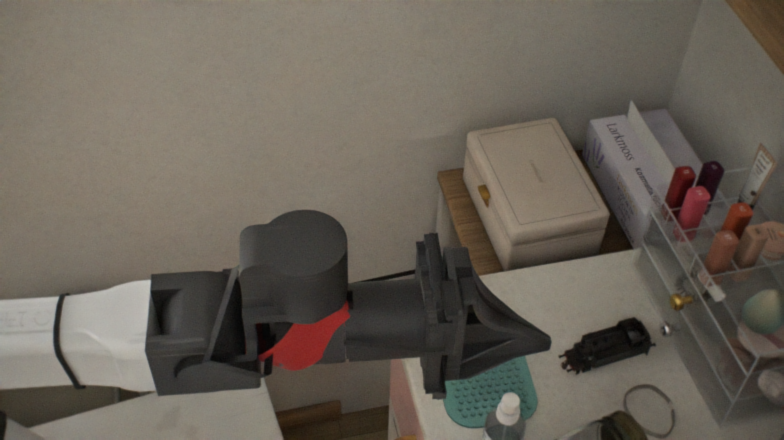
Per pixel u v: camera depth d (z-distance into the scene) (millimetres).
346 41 1230
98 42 1148
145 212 1375
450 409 1050
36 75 1163
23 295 1446
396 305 668
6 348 643
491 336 709
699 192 1034
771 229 1066
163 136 1278
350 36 1226
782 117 1174
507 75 1336
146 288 674
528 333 712
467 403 1055
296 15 1183
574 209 1216
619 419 969
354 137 1358
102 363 655
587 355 1066
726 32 1268
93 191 1323
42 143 1241
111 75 1187
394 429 1328
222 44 1190
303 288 611
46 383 673
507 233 1216
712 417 1052
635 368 1094
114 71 1184
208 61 1205
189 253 1460
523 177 1253
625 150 1322
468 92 1344
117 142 1268
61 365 654
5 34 1112
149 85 1212
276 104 1281
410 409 1162
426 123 1370
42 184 1293
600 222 1218
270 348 662
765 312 968
